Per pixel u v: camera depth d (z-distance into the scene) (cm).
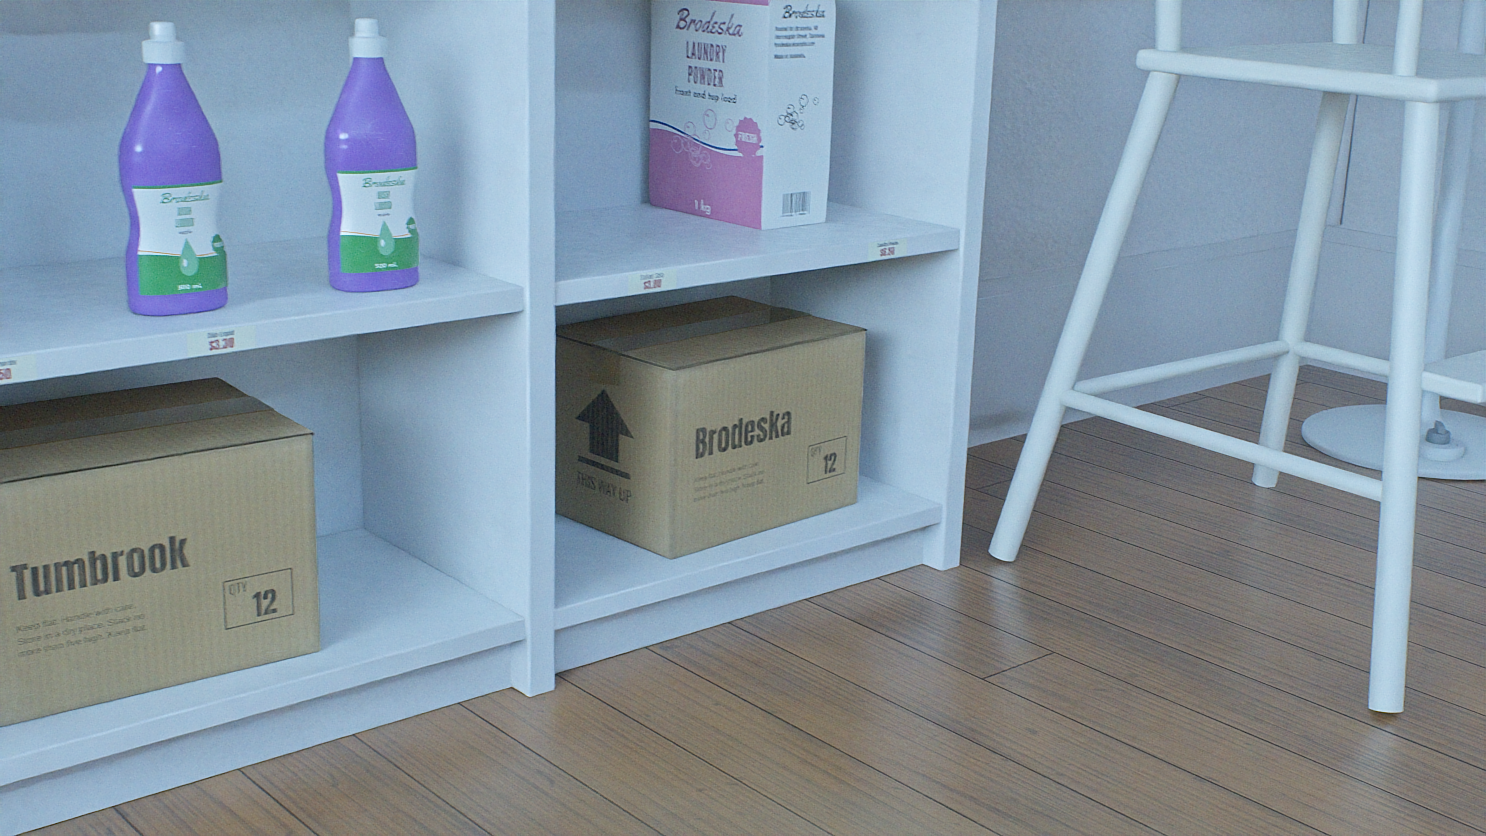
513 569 165.1
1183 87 263.0
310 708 154.8
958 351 194.9
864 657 178.3
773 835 143.7
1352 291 293.3
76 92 157.1
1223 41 266.8
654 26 193.2
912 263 197.5
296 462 149.9
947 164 191.2
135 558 143.2
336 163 148.0
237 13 165.0
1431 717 169.0
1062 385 198.5
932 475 200.4
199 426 150.7
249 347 140.3
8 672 139.1
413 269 153.6
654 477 179.4
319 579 172.1
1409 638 187.5
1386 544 167.8
